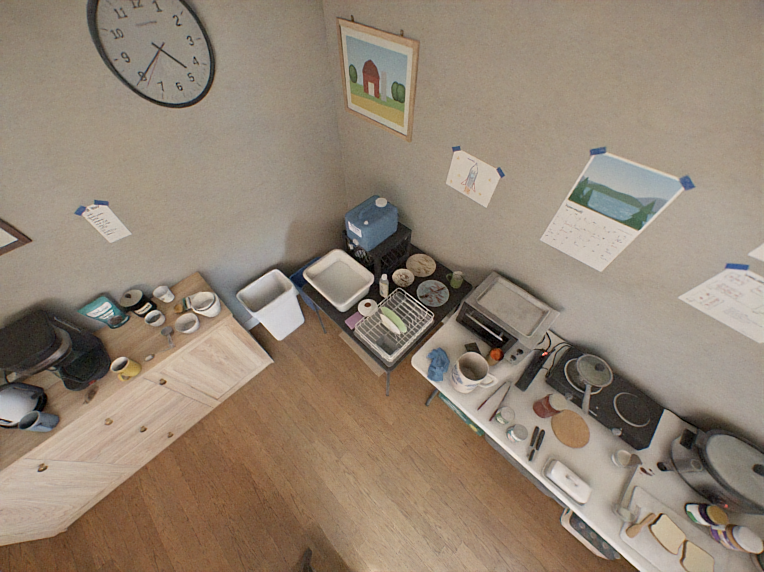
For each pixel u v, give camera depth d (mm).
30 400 1336
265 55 1431
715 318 1084
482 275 1865
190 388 1808
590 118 990
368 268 1926
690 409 1389
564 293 1500
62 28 966
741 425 1261
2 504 1345
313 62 1618
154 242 1576
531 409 1469
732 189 855
